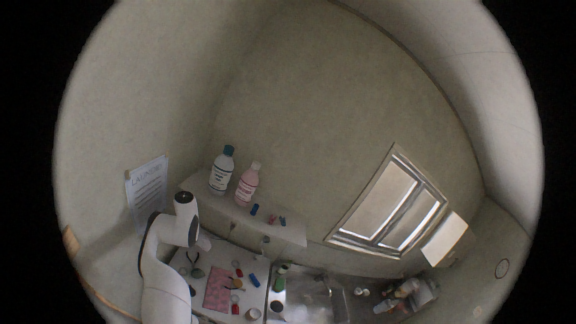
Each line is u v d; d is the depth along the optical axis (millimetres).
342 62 587
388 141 719
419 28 322
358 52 563
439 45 319
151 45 135
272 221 675
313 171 774
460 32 152
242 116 674
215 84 498
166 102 293
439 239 874
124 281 164
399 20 362
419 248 1074
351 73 605
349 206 854
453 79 425
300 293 1024
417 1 186
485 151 555
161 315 85
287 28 523
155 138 311
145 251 195
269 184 798
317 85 629
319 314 874
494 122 304
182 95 348
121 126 165
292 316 791
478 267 583
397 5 278
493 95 209
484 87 243
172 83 277
